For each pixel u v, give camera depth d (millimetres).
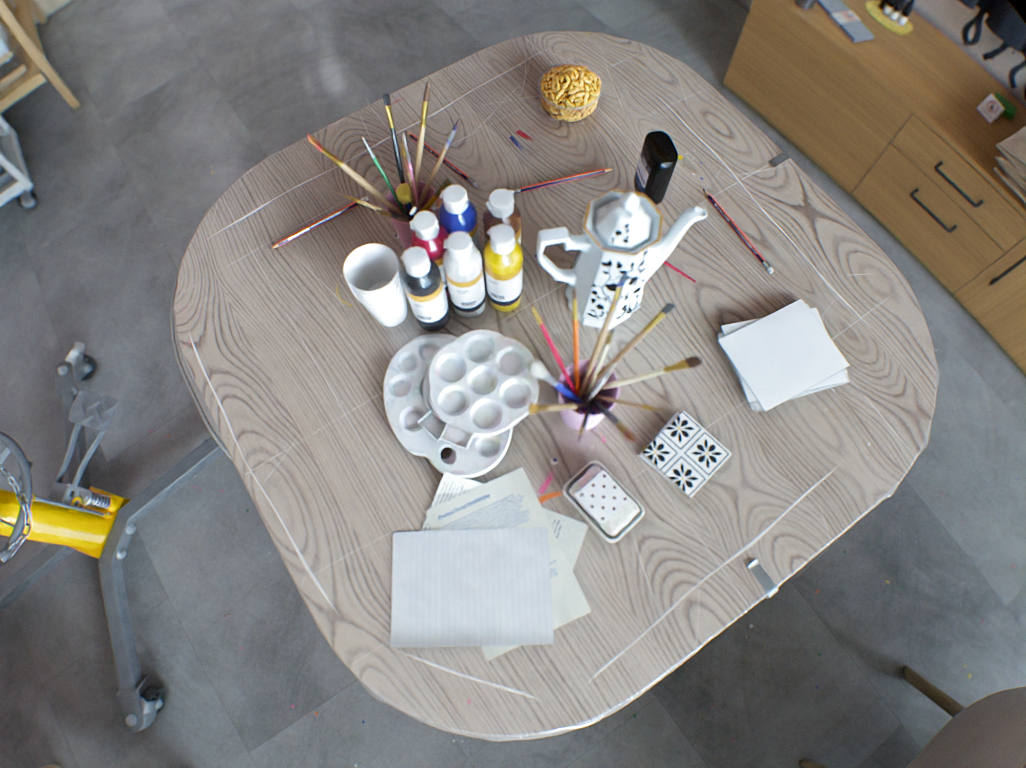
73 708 1365
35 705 1366
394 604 726
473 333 808
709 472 753
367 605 727
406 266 709
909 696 1305
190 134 1994
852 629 1369
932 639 1347
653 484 765
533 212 916
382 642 712
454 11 2151
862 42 1503
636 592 720
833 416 786
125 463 1586
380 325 859
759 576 719
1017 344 1535
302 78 2059
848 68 1520
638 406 651
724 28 2078
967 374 1579
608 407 755
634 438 566
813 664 1347
